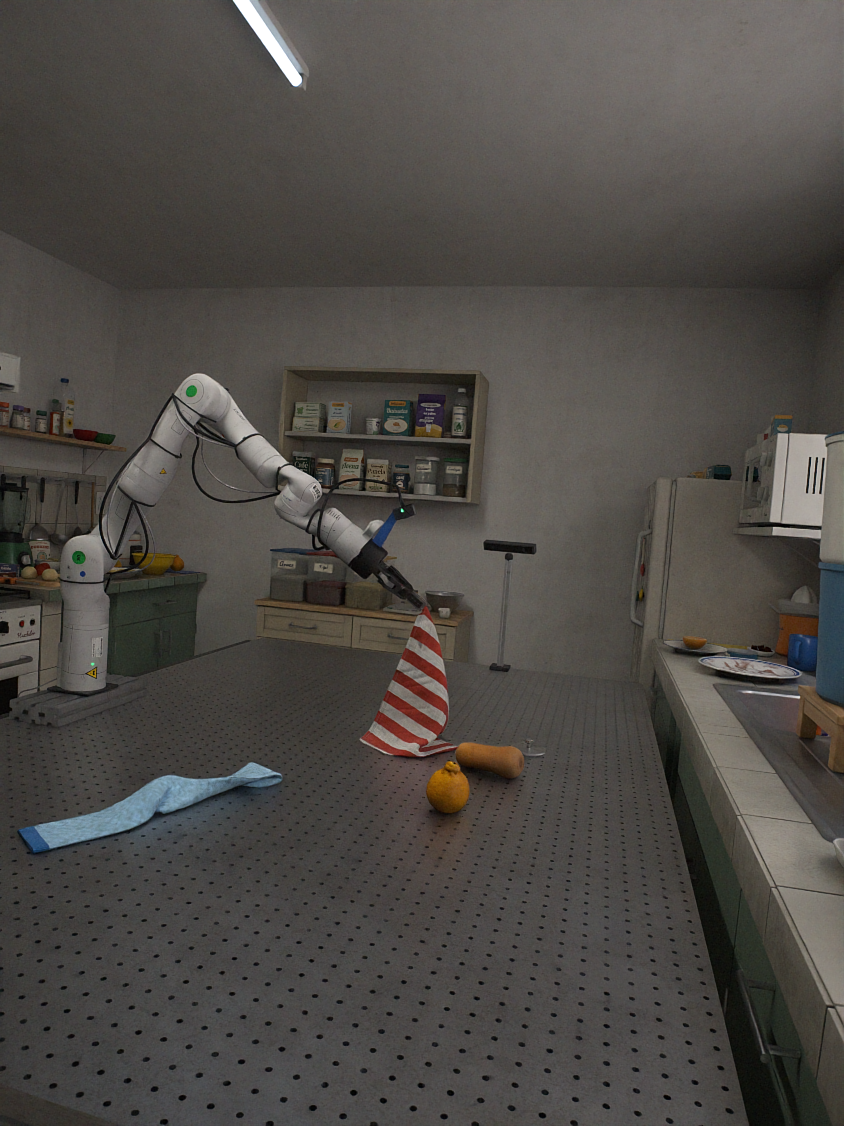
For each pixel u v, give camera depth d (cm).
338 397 346.8
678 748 204.0
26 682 254.1
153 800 105.0
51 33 163.9
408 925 82.6
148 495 152.8
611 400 318.4
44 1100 53.7
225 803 112.3
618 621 321.2
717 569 245.9
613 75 166.9
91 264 334.8
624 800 125.8
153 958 72.4
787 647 224.6
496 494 331.7
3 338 303.5
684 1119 56.4
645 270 293.1
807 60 154.7
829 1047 53.8
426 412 318.5
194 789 110.8
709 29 148.0
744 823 91.5
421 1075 59.6
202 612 368.9
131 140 214.0
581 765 143.1
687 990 73.4
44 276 322.4
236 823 105.5
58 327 333.9
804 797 100.2
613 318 316.8
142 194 252.9
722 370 307.2
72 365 345.2
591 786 132.1
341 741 147.4
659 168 209.0
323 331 348.3
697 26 147.5
